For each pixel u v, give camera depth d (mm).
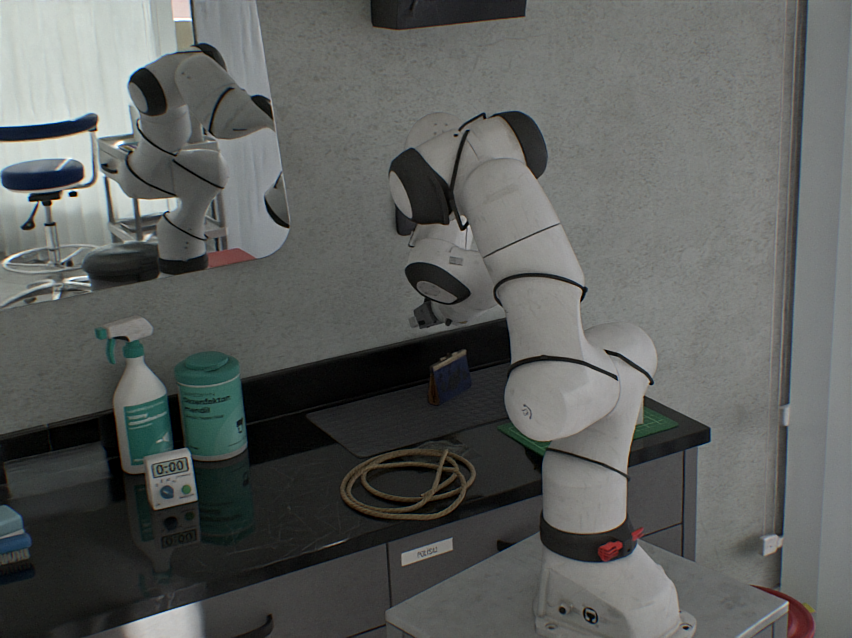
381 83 2304
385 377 2446
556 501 1643
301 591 1902
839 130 2653
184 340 2245
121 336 2078
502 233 1579
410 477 2083
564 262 1586
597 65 2528
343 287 2375
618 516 1649
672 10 2584
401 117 2342
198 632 1833
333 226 2332
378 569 1962
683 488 2246
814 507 2936
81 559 1874
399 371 2458
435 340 2481
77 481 2130
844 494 2818
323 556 1881
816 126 2653
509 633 1681
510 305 1597
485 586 1797
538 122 2494
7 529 1939
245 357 2313
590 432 1652
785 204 2883
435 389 2355
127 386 2104
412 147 1765
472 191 1598
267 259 2284
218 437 2166
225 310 2269
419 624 1712
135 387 2105
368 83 2291
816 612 2916
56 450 2158
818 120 2649
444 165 1646
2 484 2127
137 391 2106
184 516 1989
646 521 2222
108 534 1945
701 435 2205
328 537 1902
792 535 2963
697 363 2877
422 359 2477
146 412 2119
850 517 2835
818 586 2894
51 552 1899
